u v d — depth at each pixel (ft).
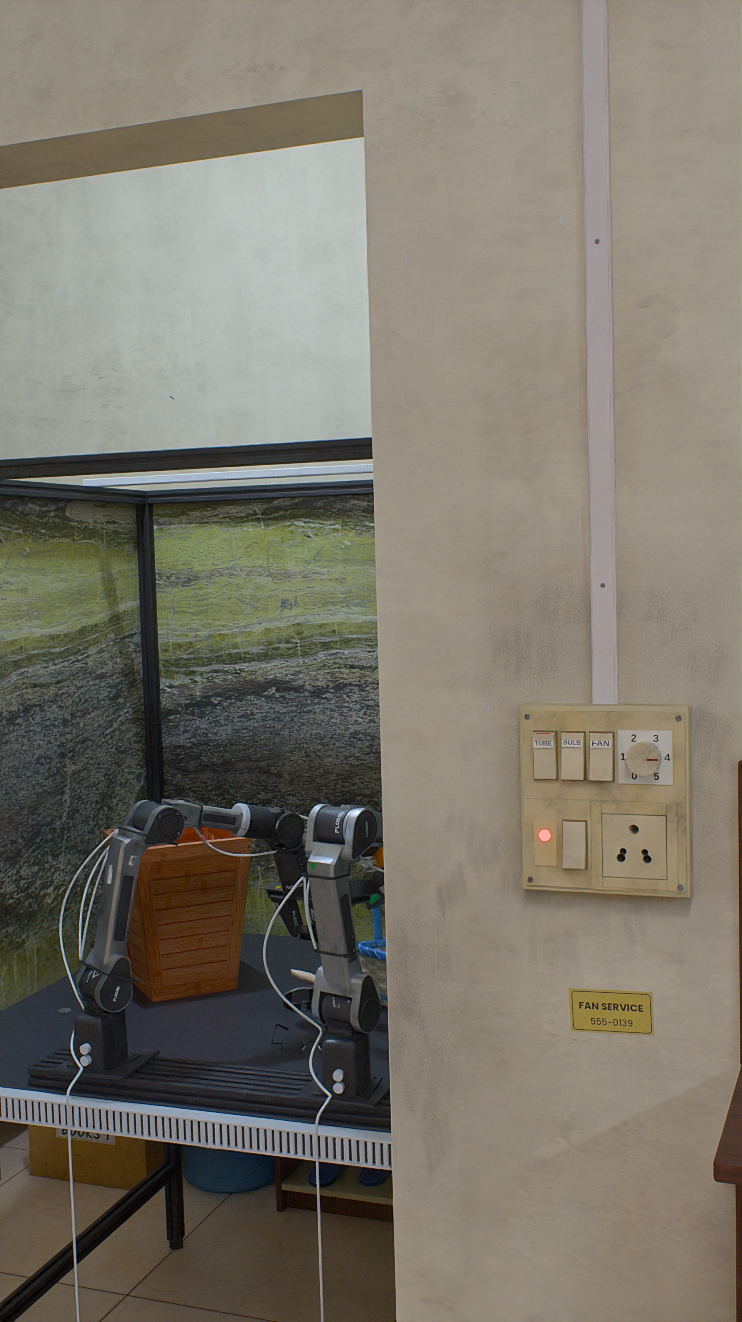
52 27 5.052
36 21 5.073
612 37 4.371
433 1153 4.888
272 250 12.023
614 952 4.605
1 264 12.972
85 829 9.873
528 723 4.547
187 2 4.861
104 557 10.124
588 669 4.560
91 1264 10.717
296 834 8.149
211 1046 8.131
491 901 4.739
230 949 9.168
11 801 9.019
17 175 5.559
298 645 10.304
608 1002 4.624
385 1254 10.750
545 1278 4.781
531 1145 4.760
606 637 4.490
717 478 4.369
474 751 4.717
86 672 9.889
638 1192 4.642
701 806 4.468
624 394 4.448
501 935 4.737
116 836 7.641
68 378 12.821
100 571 10.071
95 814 10.002
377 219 4.685
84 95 5.029
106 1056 7.447
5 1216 11.559
